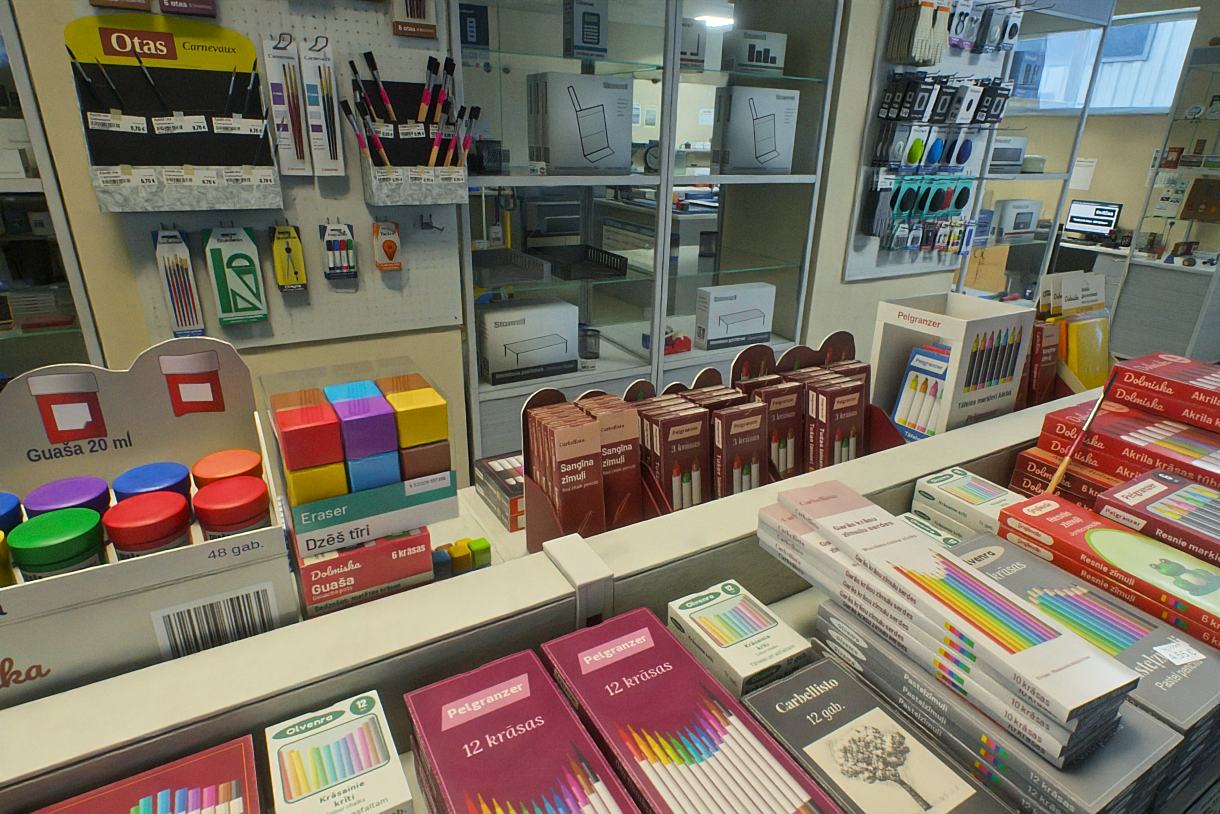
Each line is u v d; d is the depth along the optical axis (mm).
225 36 1572
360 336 1975
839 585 476
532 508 645
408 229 1926
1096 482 672
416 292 1996
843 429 745
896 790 374
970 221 3127
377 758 375
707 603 508
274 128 1684
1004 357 803
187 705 380
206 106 1597
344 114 1751
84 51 1459
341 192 1807
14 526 410
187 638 421
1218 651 450
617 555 527
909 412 866
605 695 418
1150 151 6308
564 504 598
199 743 379
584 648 456
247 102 1609
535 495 632
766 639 473
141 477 443
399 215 1901
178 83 1557
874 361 858
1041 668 369
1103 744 378
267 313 1813
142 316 1690
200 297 1723
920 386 855
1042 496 608
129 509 406
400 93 1797
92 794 349
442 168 1797
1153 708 403
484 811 345
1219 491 597
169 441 512
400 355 2053
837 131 2637
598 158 2233
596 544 540
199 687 393
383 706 434
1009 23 2801
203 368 508
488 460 777
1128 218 6545
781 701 431
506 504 703
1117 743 379
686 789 360
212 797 350
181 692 389
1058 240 6180
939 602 419
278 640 430
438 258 1996
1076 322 1022
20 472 472
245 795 351
